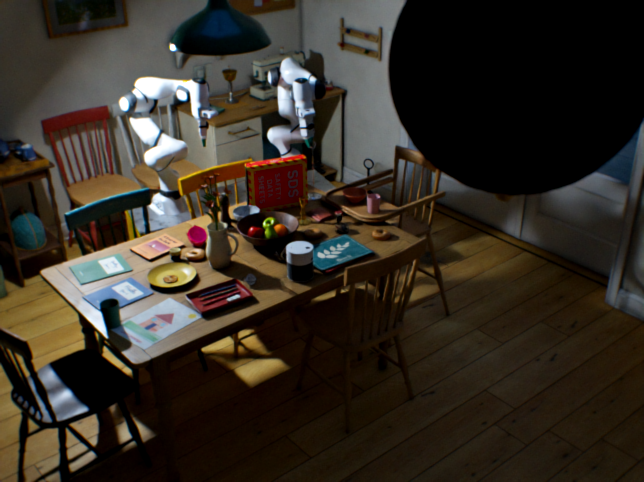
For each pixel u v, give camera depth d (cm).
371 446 346.9
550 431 354.8
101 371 323.6
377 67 537.5
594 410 367.2
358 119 571.4
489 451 343.7
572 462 337.3
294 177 386.9
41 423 296.1
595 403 371.7
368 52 534.9
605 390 380.2
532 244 512.7
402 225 414.8
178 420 363.2
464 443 348.2
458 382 386.5
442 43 51.7
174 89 400.4
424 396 377.2
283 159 383.0
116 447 322.3
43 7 458.6
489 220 534.7
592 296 456.4
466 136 53.1
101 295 319.6
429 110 54.0
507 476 330.4
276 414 366.4
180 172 511.8
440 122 53.8
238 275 334.3
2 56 454.3
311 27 578.9
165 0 507.4
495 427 357.4
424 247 333.4
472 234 527.0
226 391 381.7
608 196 454.8
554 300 452.8
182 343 290.3
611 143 53.7
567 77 49.6
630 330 425.3
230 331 314.1
